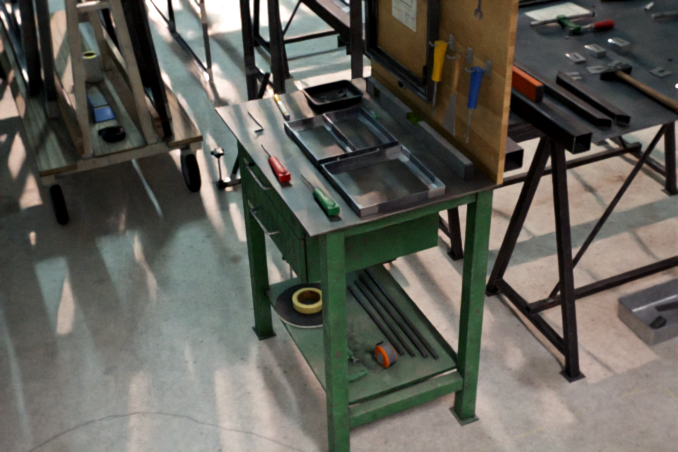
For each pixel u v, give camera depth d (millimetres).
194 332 3223
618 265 3498
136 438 2813
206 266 3549
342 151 2508
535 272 3472
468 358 2694
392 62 2722
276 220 2607
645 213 3793
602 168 4104
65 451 2775
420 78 2594
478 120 2349
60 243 3700
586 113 2586
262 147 2515
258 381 3011
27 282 3487
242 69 5078
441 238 3673
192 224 3796
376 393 2678
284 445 2777
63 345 3180
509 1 2081
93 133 3866
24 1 3933
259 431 2826
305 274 2518
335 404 2552
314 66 5092
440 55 2362
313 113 2702
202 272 3517
